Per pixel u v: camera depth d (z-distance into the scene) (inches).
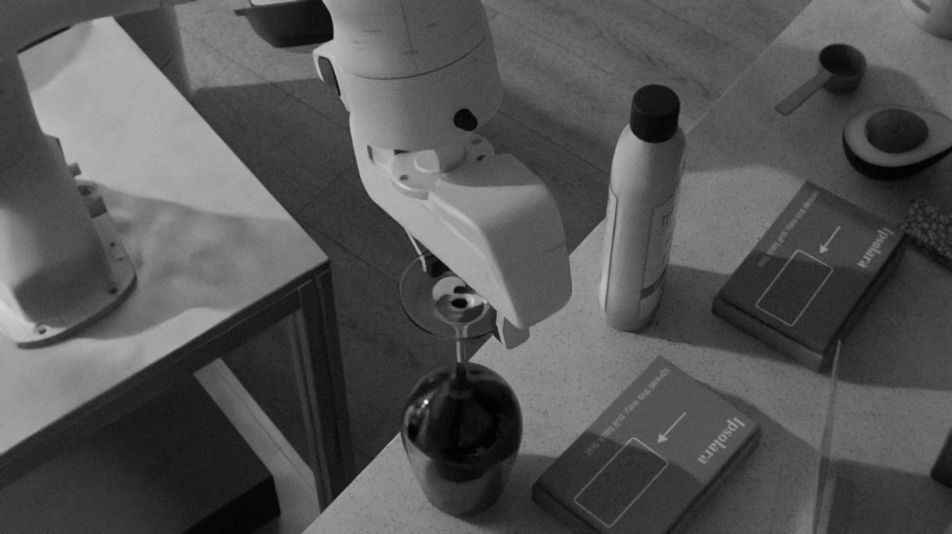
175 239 59.10
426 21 30.92
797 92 52.44
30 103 54.22
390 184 36.48
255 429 79.46
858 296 46.48
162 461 73.62
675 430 43.45
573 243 95.03
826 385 46.03
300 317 60.30
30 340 55.62
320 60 34.88
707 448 43.07
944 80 54.31
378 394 87.93
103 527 71.31
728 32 107.14
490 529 42.93
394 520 43.09
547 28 107.24
